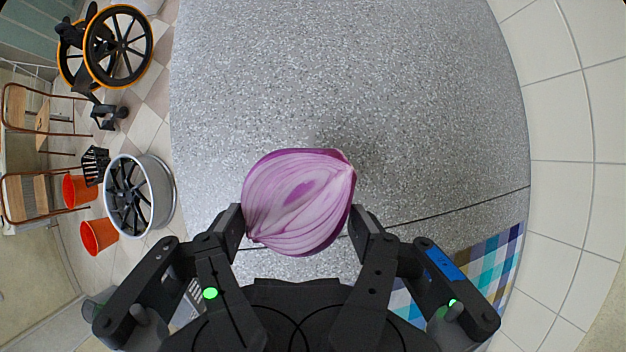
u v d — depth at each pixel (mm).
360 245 105
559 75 124
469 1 196
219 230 89
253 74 202
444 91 215
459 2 196
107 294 958
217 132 208
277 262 228
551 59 127
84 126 965
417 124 218
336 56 205
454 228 237
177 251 72
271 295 57
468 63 211
